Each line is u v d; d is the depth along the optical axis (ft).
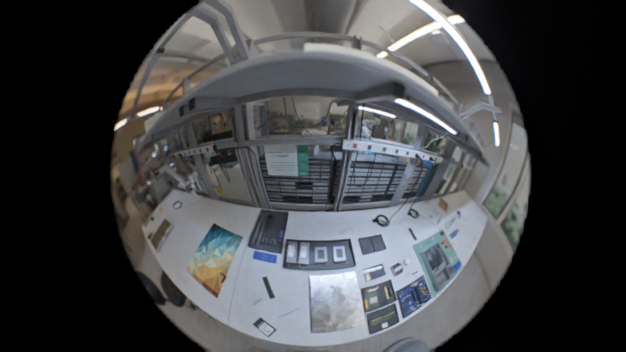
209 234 1.542
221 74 0.356
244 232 1.924
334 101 2.495
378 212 2.719
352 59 0.411
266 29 2.809
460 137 0.795
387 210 2.763
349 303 0.885
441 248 1.224
